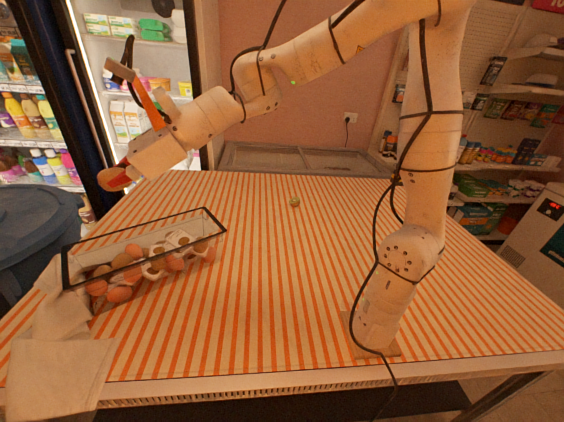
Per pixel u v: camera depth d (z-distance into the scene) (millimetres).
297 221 1039
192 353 539
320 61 370
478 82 1933
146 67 1613
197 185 1238
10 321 557
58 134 1297
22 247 767
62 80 1121
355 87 1890
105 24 1136
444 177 379
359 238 975
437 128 346
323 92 1886
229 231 934
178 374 500
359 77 1853
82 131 1257
